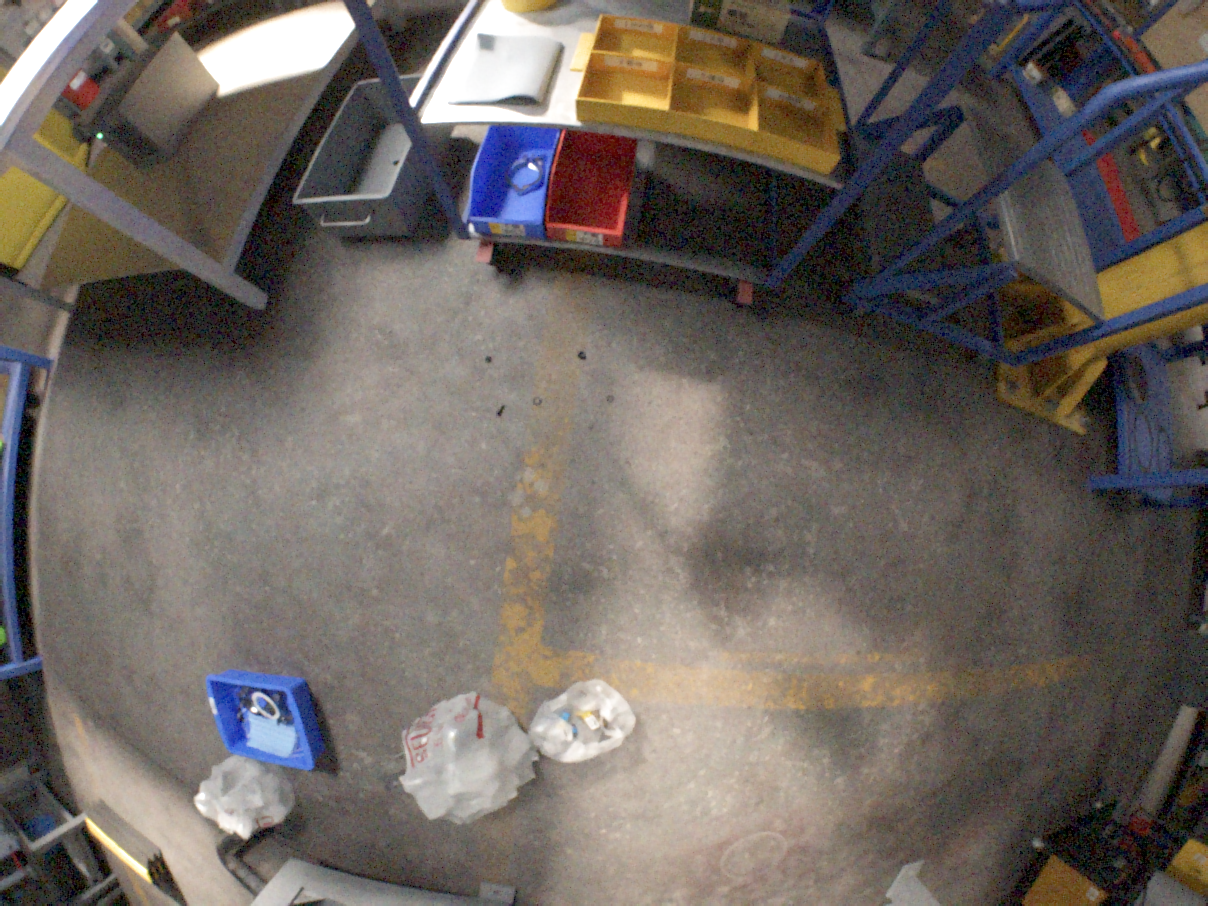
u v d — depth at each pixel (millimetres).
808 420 969
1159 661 882
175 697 915
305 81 804
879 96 642
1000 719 903
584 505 957
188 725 909
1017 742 893
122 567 943
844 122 463
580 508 957
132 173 801
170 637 930
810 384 975
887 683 923
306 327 988
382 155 983
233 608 939
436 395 974
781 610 940
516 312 987
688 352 980
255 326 991
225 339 989
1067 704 895
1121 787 824
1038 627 923
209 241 768
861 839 884
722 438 966
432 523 955
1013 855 840
